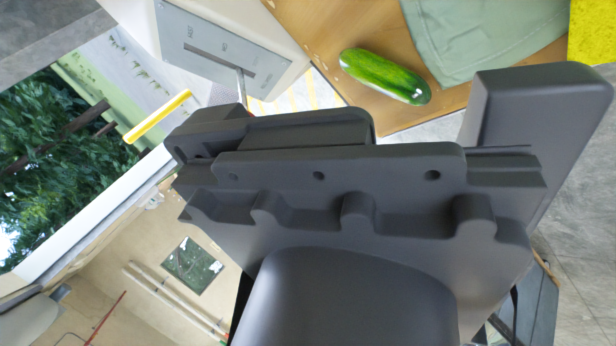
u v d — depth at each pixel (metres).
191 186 0.064
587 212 1.165
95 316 3.813
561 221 1.294
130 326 4.303
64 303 3.529
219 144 0.070
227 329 5.452
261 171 0.052
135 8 0.289
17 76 0.529
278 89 0.393
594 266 1.361
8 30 0.484
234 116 0.074
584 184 1.083
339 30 0.256
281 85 0.380
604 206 1.093
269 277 0.060
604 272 1.345
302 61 0.317
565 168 0.053
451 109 0.243
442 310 0.052
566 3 0.142
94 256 4.582
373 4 0.215
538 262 1.456
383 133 0.329
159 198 3.815
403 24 0.212
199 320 5.240
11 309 2.041
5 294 2.070
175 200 5.340
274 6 0.283
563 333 2.045
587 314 1.684
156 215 5.149
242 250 0.073
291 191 0.054
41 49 0.525
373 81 0.239
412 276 0.053
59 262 2.579
